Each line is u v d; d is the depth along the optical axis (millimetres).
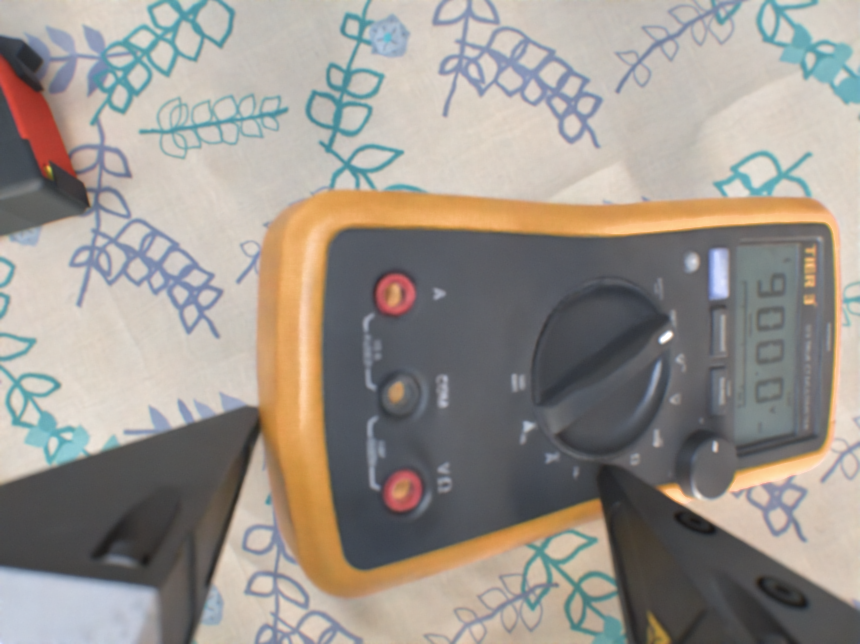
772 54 231
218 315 236
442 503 130
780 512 226
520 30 236
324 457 118
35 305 244
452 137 237
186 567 93
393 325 123
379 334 121
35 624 69
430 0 238
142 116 244
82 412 242
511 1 237
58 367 243
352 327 119
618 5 234
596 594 229
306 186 239
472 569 232
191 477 104
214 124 242
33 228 244
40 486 93
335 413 119
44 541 82
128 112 244
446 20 238
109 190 243
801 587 108
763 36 231
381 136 238
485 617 231
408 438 126
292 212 120
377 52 239
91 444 241
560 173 234
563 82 235
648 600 115
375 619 230
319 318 116
